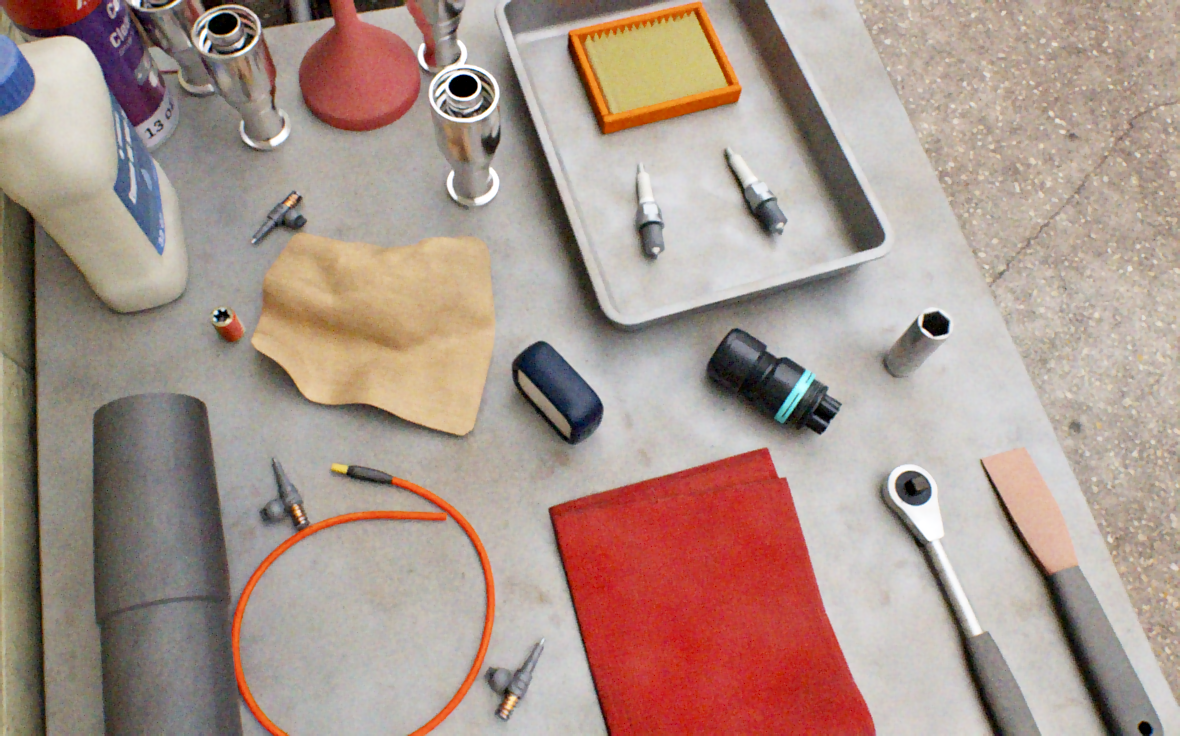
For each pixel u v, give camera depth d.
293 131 0.705
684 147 0.705
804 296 0.661
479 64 0.736
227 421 0.612
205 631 0.495
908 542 0.593
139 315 0.641
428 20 0.669
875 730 0.530
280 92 0.720
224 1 1.759
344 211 0.679
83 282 0.650
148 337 0.635
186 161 0.692
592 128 0.710
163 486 0.515
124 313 0.641
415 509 0.592
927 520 0.585
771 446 0.616
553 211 0.684
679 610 0.566
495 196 0.686
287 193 0.683
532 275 0.662
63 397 0.616
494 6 0.760
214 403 0.617
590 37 0.734
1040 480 0.606
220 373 0.626
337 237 0.670
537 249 0.671
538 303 0.653
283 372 0.627
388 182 0.690
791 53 0.701
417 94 0.721
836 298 0.661
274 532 0.584
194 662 0.484
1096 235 1.606
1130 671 0.549
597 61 0.722
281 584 0.572
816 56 0.749
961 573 0.586
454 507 0.593
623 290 0.655
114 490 0.513
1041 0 1.821
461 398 0.614
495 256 0.667
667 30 0.735
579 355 0.638
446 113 0.635
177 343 0.633
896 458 0.615
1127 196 1.641
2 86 0.443
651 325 0.641
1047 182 1.647
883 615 0.574
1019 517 0.593
